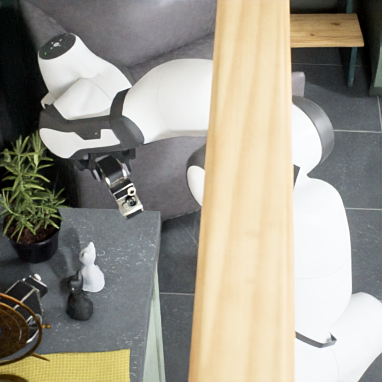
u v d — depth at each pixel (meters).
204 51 3.036
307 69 3.720
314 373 1.282
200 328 0.219
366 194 3.234
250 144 0.262
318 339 1.251
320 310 1.227
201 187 1.162
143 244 1.889
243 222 0.241
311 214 1.153
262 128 0.266
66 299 1.793
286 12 0.308
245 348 0.214
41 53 1.500
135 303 1.785
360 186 3.262
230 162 0.257
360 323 1.322
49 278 1.829
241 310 0.222
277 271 0.230
